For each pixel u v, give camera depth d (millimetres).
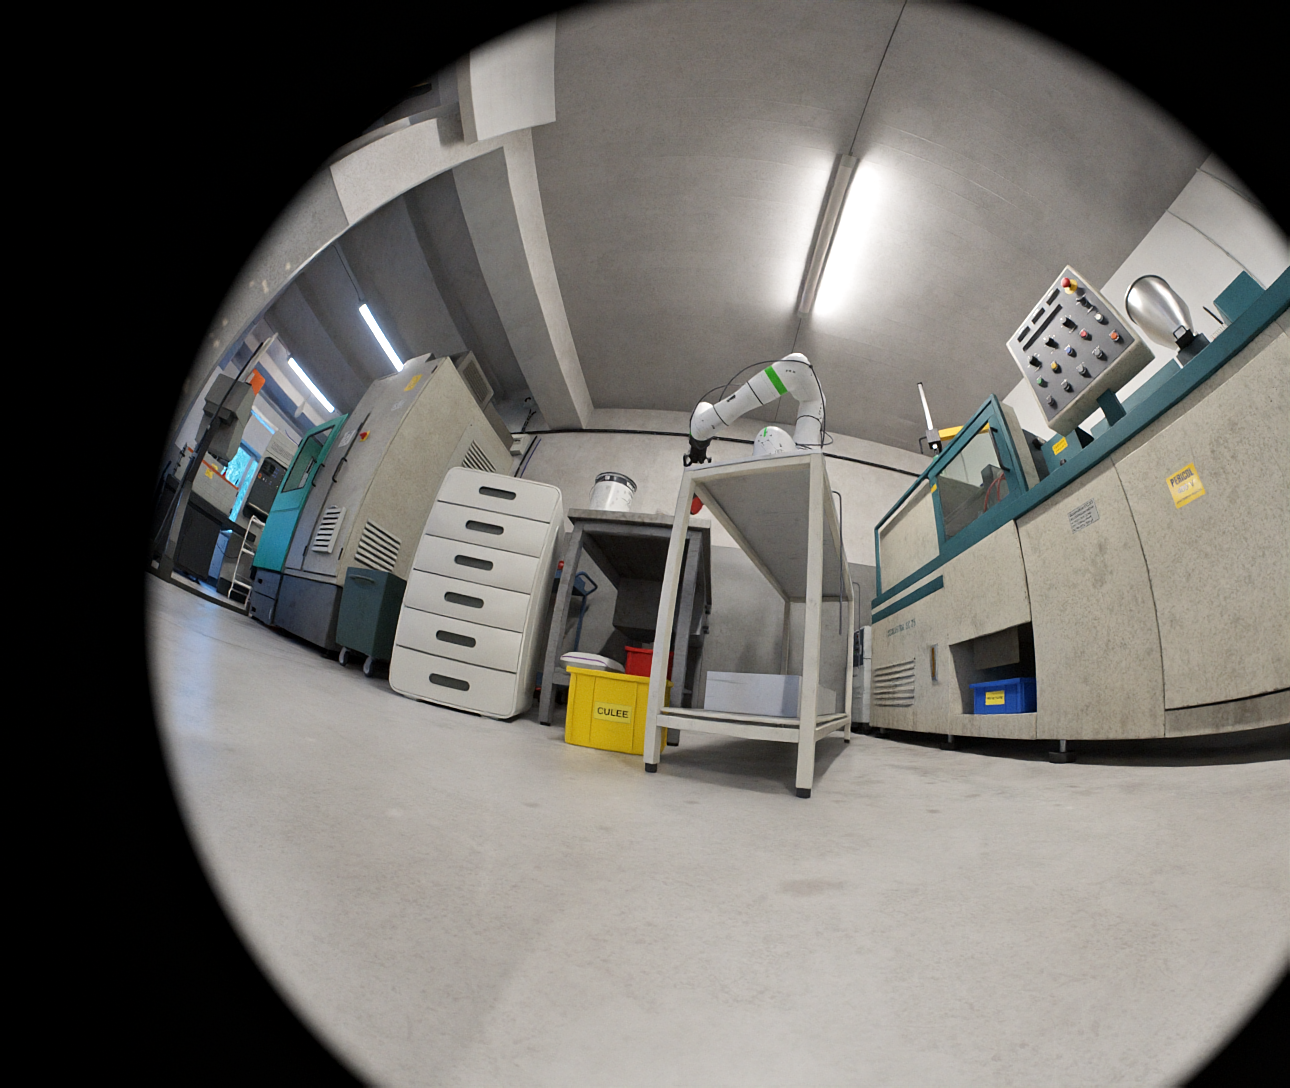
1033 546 961
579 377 2501
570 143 576
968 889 232
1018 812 427
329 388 1456
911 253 1446
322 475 850
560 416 2695
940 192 963
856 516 3108
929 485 1773
